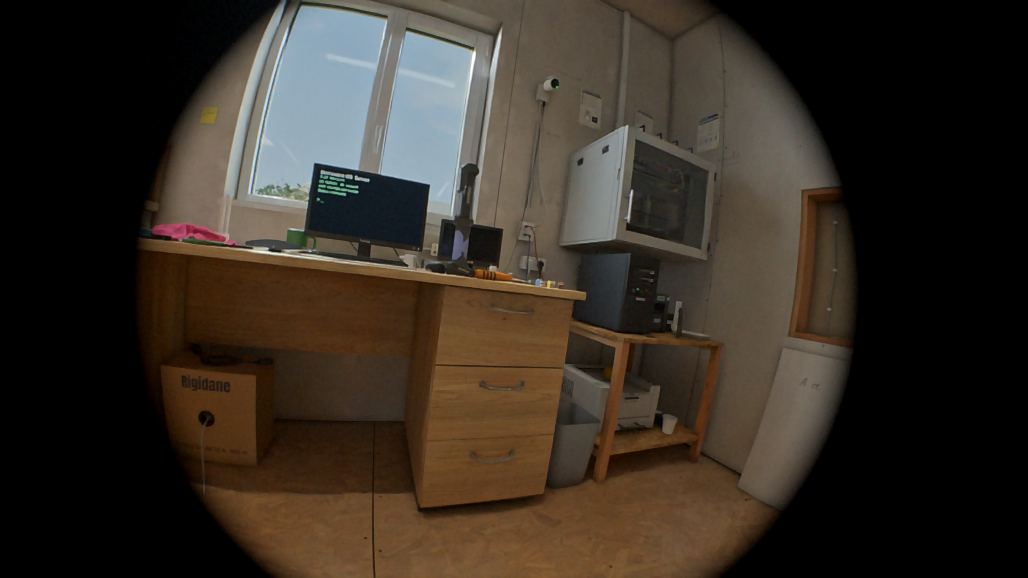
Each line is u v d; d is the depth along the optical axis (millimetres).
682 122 1814
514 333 933
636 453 1462
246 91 1160
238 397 944
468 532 871
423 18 1456
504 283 877
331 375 1377
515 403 955
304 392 1342
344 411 1407
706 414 1385
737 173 1470
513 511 988
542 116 1595
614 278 1325
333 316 1269
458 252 961
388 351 1355
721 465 1376
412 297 1370
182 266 1020
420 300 1312
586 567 774
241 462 956
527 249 1648
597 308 1409
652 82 1845
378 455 1199
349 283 1279
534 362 965
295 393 1329
